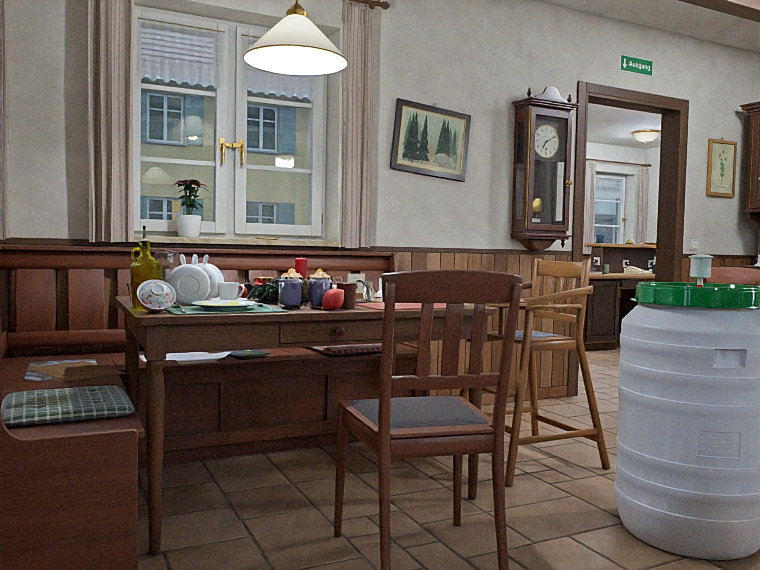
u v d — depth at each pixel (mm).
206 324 2043
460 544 2143
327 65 2684
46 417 1836
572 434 2852
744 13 3919
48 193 2994
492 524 2307
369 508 2428
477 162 4005
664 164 4857
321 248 3583
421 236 3862
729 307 2008
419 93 3804
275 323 2141
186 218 3257
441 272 1711
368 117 3563
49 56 2965
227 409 2925
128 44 3014
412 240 3837
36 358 2907
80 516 1727
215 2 3272
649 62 4580
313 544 2121
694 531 2038
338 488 2157
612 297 6568
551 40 4201
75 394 2070
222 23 3478
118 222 3049
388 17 3691
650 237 9675
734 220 5069
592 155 9283
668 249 4829
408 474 2808
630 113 7344
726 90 4949
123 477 1769
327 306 2231
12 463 1651
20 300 2913
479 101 3987
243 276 3405
